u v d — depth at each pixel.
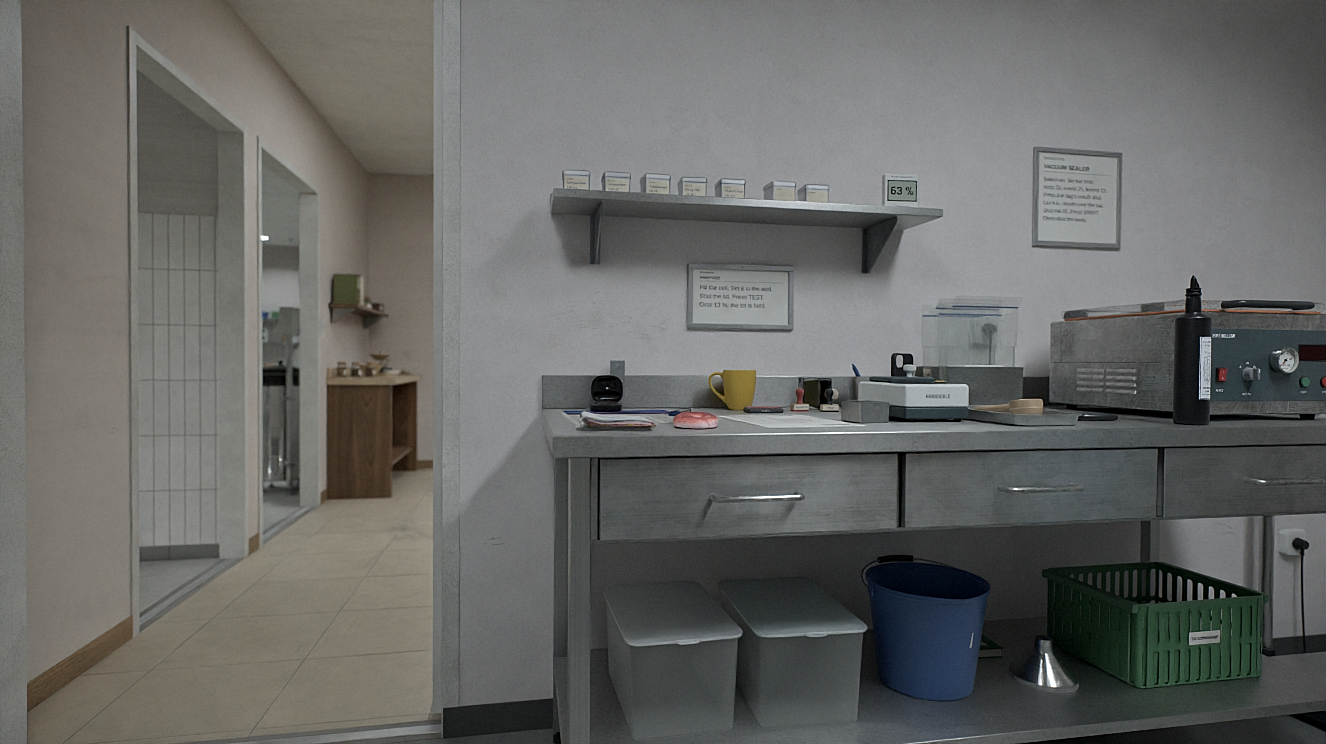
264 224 8.749
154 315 3.440
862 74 2.047
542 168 1.875
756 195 1.991
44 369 2.044
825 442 1.296
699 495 1.269
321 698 2.061
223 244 3.462
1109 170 2.208
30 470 1.988
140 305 3.427
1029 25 2.151
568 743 1.248
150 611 2.755
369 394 5.023
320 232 4.813
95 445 2.288
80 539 2.213
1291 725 1.951
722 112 1.968
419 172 6.269
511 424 1.871
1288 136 2.346
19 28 1.720
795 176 2.013
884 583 1.807
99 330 2.307
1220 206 2.298
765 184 1.996
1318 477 1.513
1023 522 1.399
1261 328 1.629
